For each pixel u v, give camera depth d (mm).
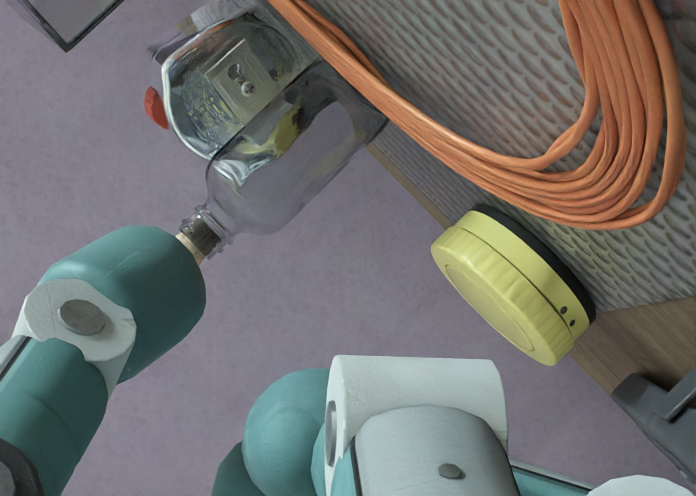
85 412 143
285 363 547
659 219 309
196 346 545
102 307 155
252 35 456
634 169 262
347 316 551
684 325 364
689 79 234
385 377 116
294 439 144
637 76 223
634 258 351
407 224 557
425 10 327
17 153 547
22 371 140
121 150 551
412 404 114
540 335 406
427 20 333
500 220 415
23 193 545
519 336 426
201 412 542
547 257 405
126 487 536
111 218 547
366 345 551
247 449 150
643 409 389
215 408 543
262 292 549
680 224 299
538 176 332
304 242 553
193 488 539
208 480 539
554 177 319
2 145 547
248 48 454
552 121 315
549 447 552
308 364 548
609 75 232
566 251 406
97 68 553
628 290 383
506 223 413
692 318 352
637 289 374
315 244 553
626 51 219
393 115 397
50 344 145
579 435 554
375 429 110
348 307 552
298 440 144
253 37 457
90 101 552
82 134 550
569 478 147
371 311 552
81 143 550
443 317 554
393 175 541
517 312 403
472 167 368
